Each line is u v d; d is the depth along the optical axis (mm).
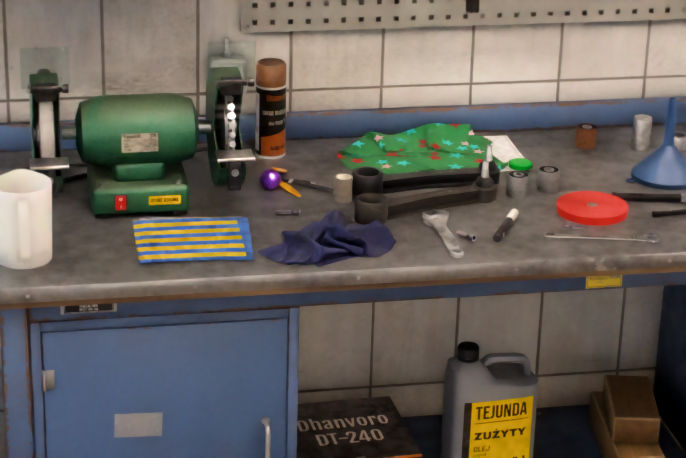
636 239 3631
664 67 4233
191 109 3669
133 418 3566
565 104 4181
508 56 4153
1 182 3465
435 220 3677
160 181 3691
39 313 3446
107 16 3952
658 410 4399
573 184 3900
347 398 4414
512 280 3548
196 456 3622
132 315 3482
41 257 3452
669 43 4212
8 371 3475
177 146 3656
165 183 3682
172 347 3523
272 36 4035
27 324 3447
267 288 3460
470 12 4023
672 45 4215
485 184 3783
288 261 3489
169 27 3986
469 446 4017
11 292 3370
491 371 4031
